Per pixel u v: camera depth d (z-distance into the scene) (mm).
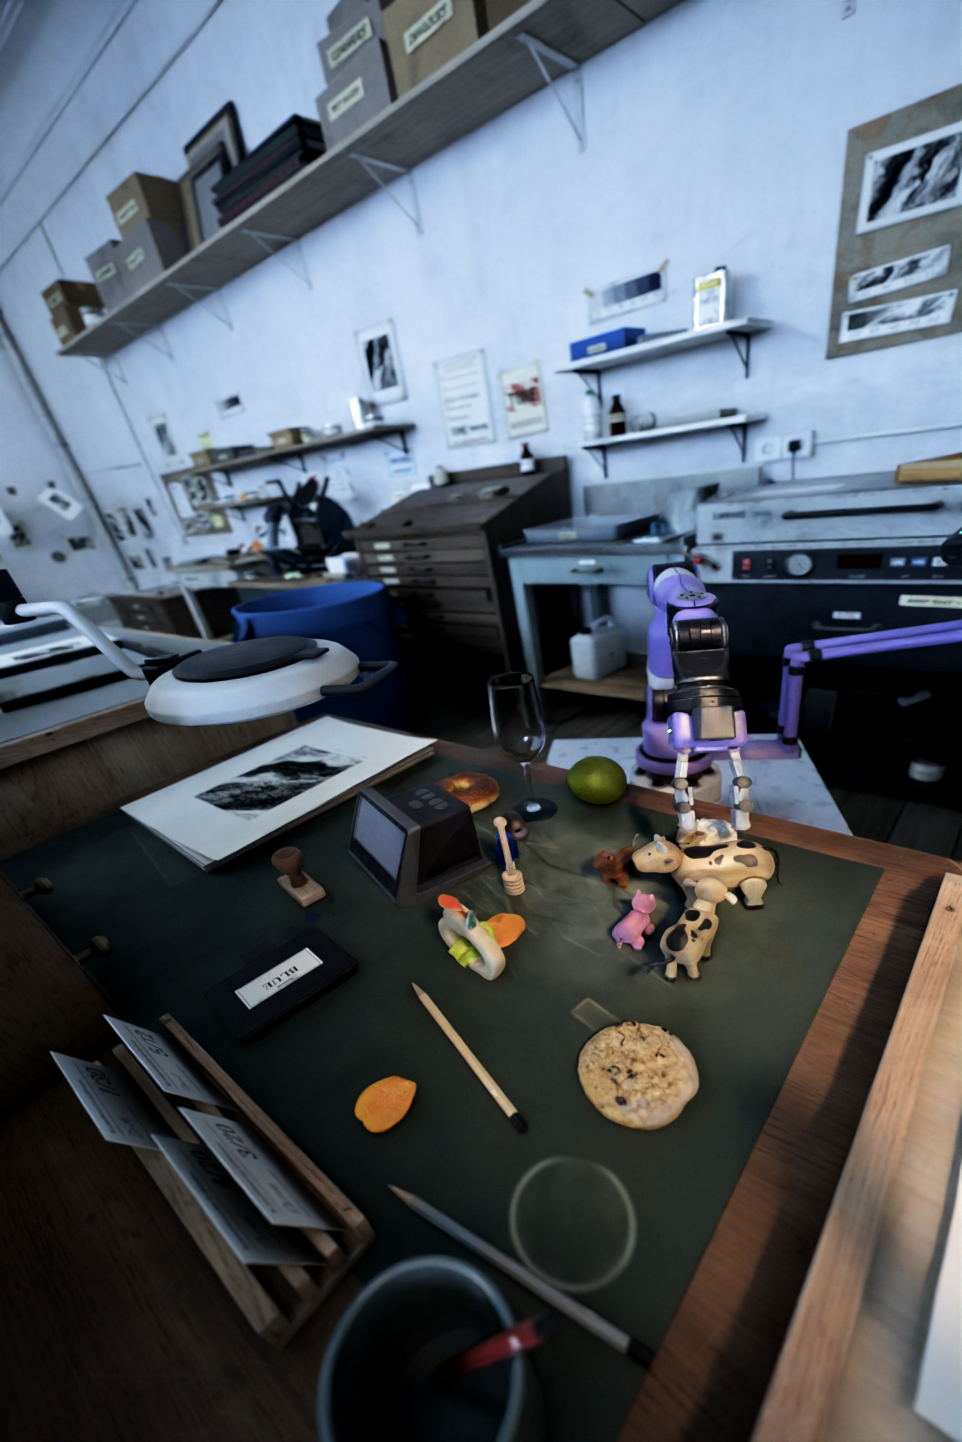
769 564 1611
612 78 1836
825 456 2004
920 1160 328
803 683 2325
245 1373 303
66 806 969
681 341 1927
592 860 652
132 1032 445
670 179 1876
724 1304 304
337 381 3128
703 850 544
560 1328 203
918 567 1416
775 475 2123
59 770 950
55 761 943
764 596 1690
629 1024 445
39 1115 454
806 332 1867
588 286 2175
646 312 2105
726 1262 319
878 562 1457
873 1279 285
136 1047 420
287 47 2390
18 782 914
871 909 534
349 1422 239
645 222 1973
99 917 674
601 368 2268
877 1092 350
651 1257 325
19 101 3405
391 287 2658
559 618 2791
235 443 3932
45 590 5655
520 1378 227
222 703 508
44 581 5633
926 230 1596
